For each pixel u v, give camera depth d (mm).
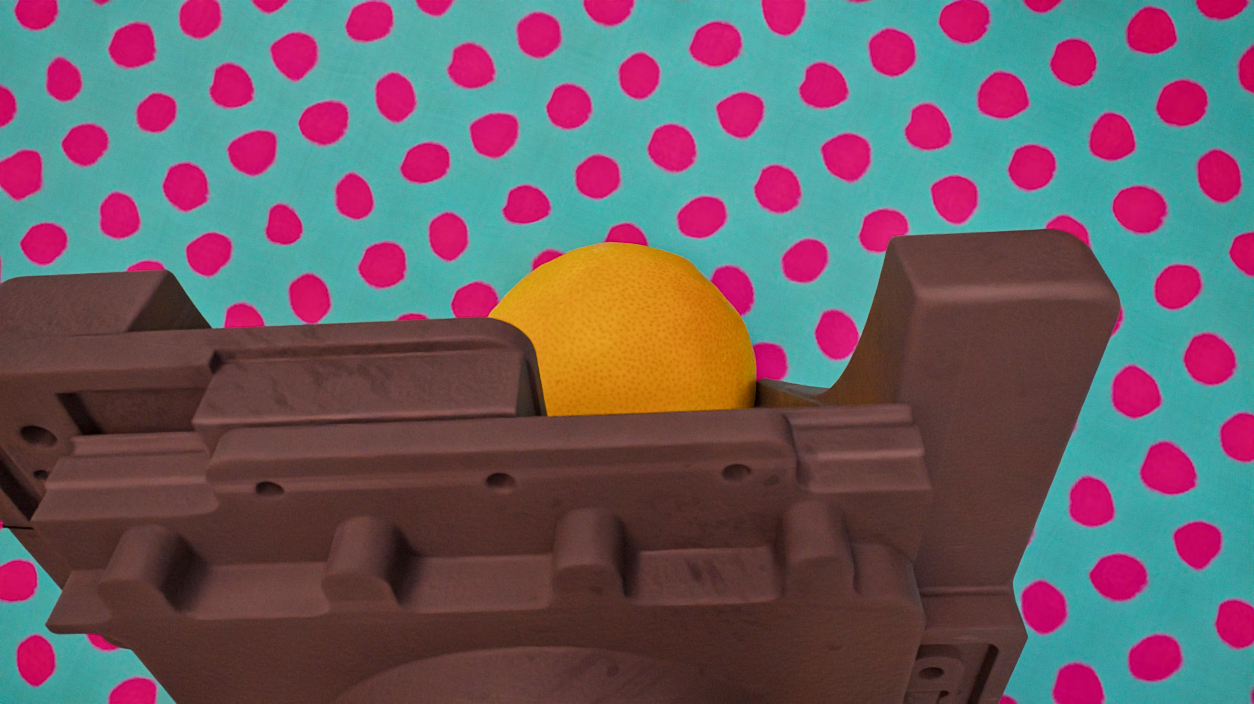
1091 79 231
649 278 182
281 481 78
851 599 80
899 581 82
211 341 87
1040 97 232
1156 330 228
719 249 234
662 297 179
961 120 233
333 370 85
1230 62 230
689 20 238
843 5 236
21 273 246
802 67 236
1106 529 227
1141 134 230
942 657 121
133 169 245
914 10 235
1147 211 229
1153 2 231
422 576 84
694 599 81
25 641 241
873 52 235
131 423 93
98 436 88
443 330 86
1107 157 230
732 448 75
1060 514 228
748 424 76
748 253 234
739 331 189
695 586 82
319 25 244
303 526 82
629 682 85
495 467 77
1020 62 233
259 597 84
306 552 85
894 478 80
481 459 76
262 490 80
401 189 239
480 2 241
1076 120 231
